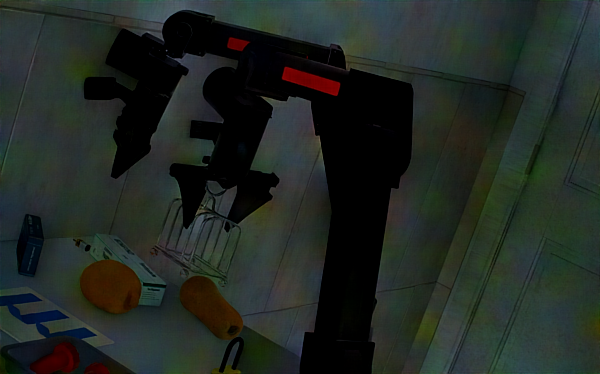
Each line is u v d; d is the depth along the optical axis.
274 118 2.299
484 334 3.249
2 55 1.643
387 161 1.323
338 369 1.306
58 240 1.819
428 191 3.029
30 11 1.655
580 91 3.085
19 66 1.680
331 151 1.329
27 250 1.611
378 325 3.117
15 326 1.433
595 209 3.066
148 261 2.144
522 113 3.179
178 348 1.557
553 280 3.138
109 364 1.373
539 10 3.145
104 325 1.547
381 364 3.244
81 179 1.898
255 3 2.102
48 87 1.749
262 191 1.613
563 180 3.116
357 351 1.336
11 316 1.458
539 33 3.147
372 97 1.314
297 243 2.574
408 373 3.377
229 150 1.542
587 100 3.074
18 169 1.766
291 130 2.368
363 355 1.333
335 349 1.295
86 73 1.806
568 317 3.114
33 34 1.677
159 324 1.619
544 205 3.147
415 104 2.770
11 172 1.755
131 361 1.461
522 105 3.179
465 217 3.273
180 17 1.691
